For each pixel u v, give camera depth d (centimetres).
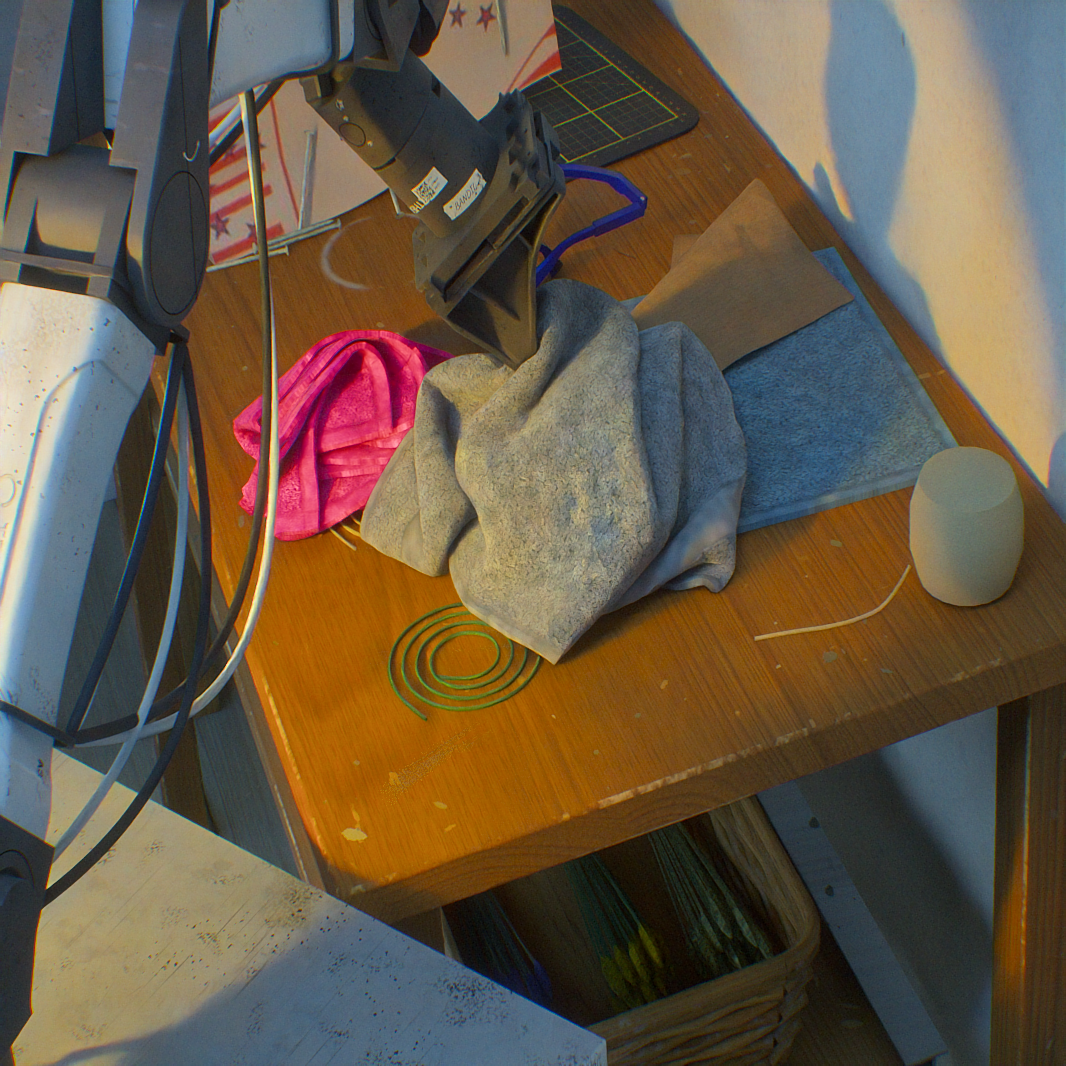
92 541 122.1
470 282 153.2
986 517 150.1
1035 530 158.3
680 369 159.6
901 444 165.5
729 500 157.9
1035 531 158.3
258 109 149.3
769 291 177.4
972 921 187.6
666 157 197.1
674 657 152.3
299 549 163.6
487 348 157.4
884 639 151.8
